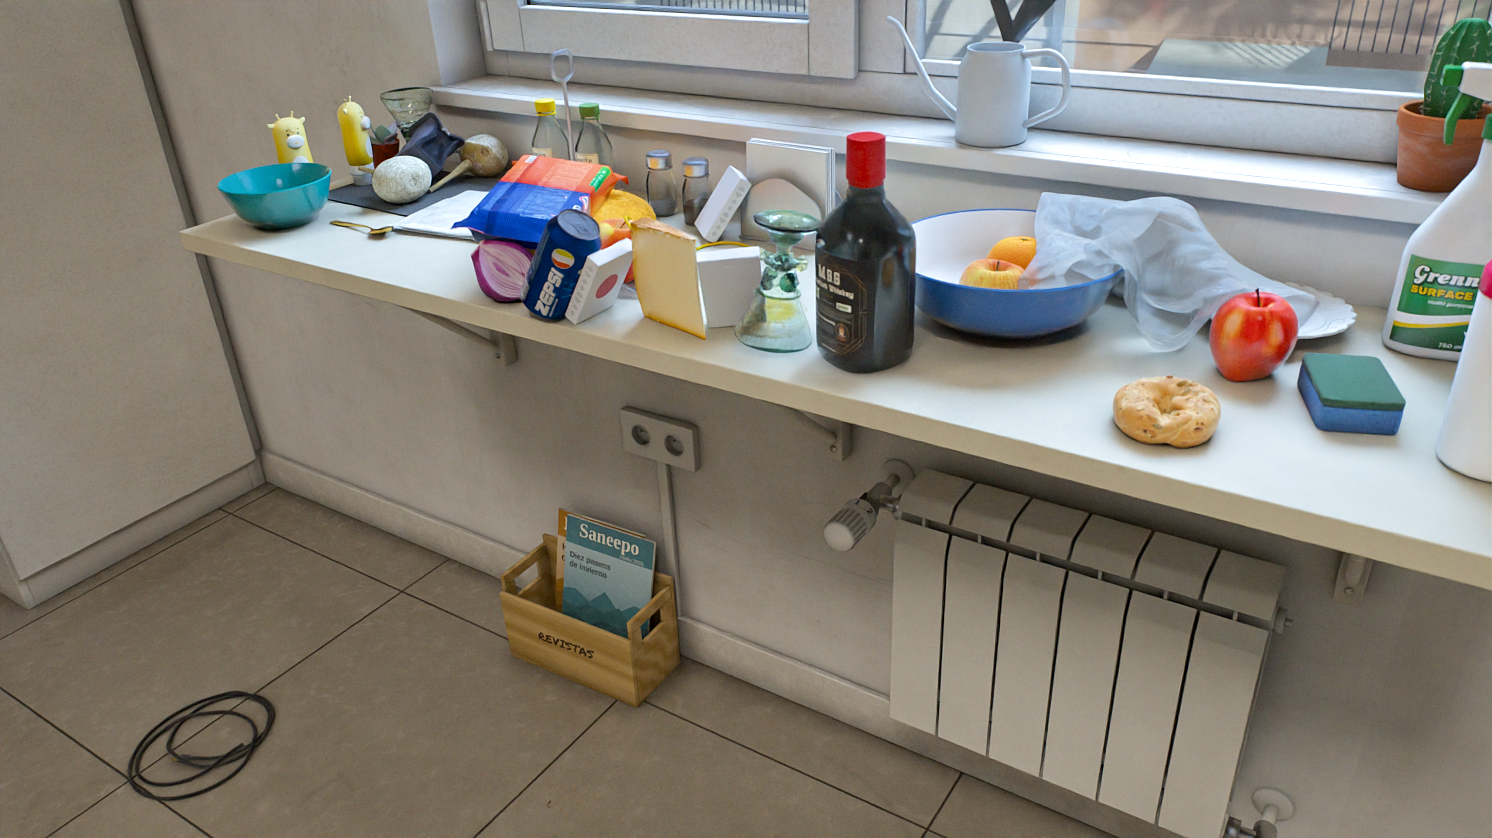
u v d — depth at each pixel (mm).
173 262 2368
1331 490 862
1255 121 1246
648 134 1609
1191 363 1068
